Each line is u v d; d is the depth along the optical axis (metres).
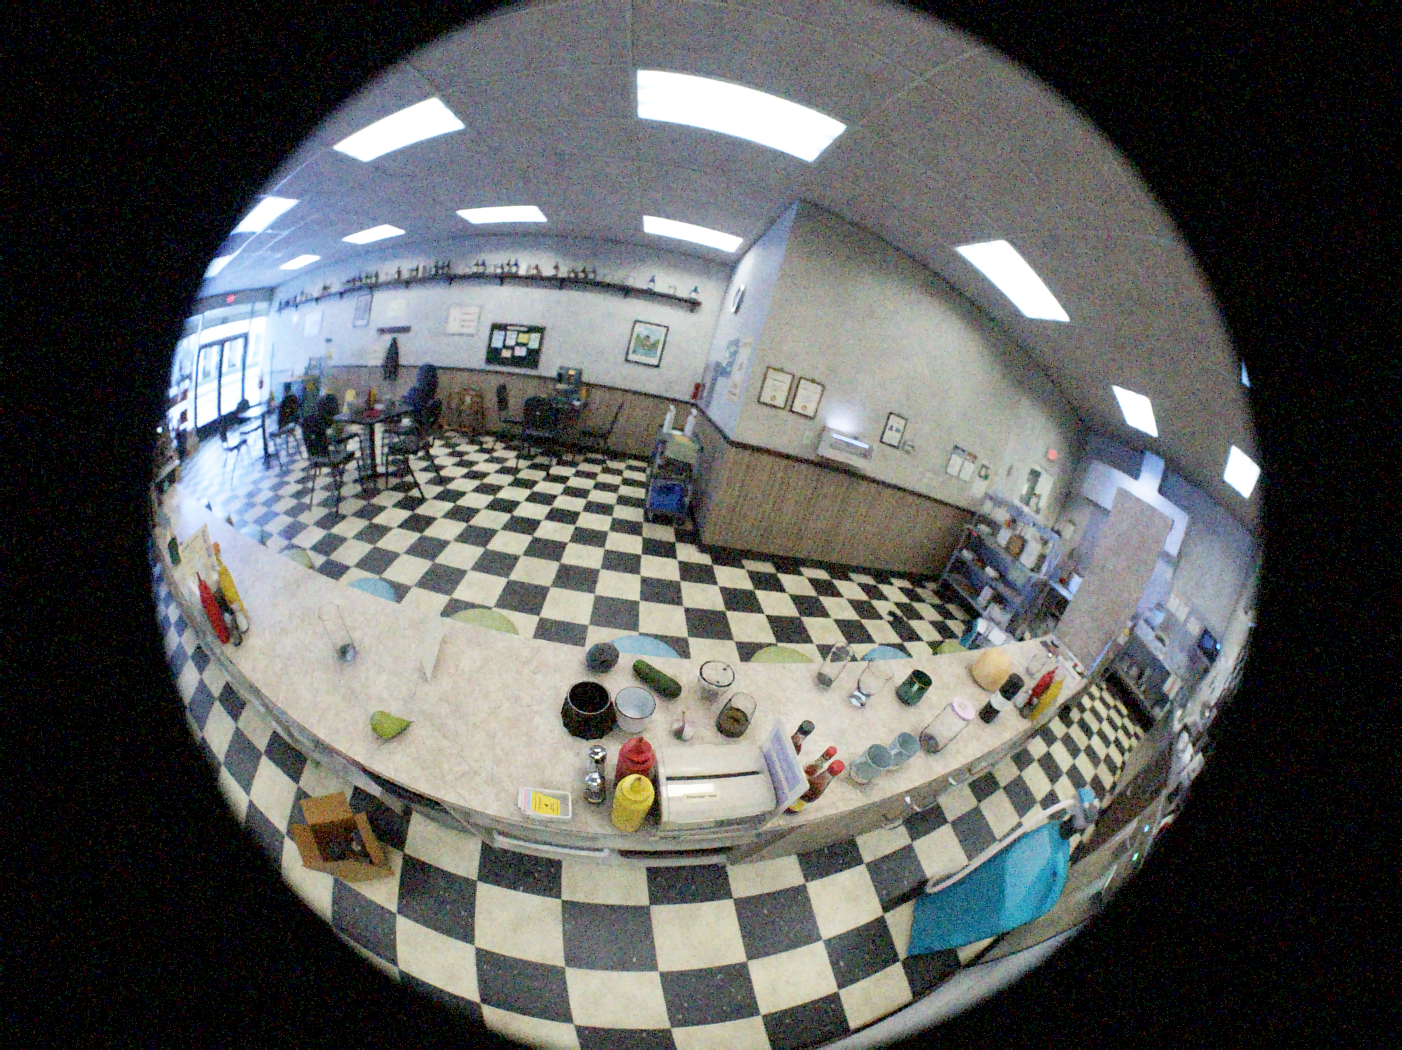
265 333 2.041
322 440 1.545
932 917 0.452
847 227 1.988
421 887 0.355
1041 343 2.138
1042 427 3.071
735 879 0.806
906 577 3.673
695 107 0.948
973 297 2.217
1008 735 0.762
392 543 1.903
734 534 3.071
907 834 0.982
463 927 0.296
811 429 2.745
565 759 0.562
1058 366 2.294
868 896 0.698
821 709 0.853
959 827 0.958
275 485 1.646
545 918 0.486
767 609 2.558
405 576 1.700
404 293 3.244
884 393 2.676
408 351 3.713
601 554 2.666
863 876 0.800
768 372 2.490
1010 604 2.819
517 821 0.403
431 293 3.404
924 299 2.306
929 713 0.872
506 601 1.884
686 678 0.869
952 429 2.914
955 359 2.586
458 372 4.088
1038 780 1.110
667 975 0.369
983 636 1.900
